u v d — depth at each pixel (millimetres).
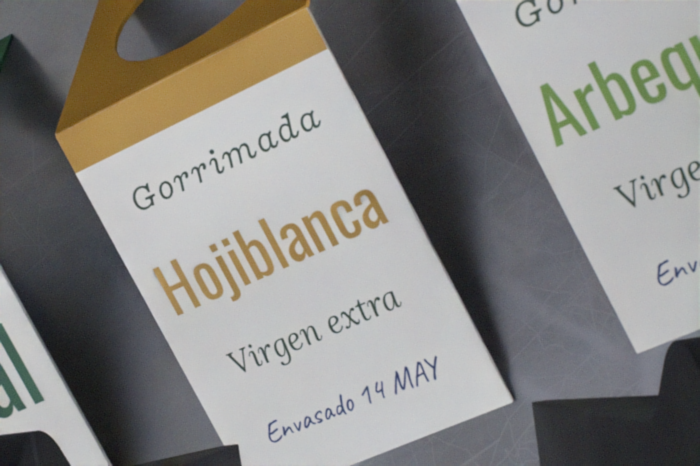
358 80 361
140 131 343
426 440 345
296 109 333
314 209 337
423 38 356
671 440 140
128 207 349
